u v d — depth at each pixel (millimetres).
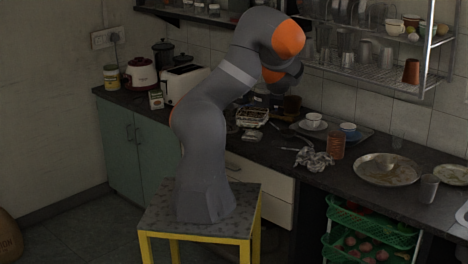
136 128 2905
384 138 2418
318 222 2435
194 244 2951
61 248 2884
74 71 2982
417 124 2337
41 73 2826
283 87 2144
